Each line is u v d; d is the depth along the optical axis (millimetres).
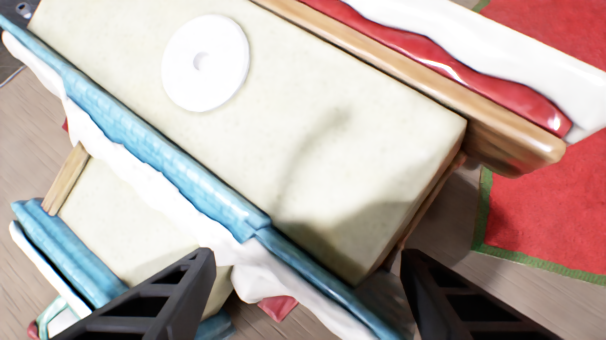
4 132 237
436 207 192
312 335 173
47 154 227
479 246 181
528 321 86
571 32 222
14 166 225
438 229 188
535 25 226
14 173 223
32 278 196
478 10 235
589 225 180
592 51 215
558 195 187
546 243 178
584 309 167
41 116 239
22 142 232
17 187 219
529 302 171
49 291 192
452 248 183
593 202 184
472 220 188
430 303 96
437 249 184
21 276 197
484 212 187
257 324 177
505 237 181
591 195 186
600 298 168
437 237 186
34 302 191
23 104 244
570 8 226
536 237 180
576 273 172
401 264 127
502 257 178
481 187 192
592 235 178
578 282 172
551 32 223
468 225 187
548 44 219
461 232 186
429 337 97
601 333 163
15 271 198
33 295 192
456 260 181
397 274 181
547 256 176
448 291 100
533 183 191
